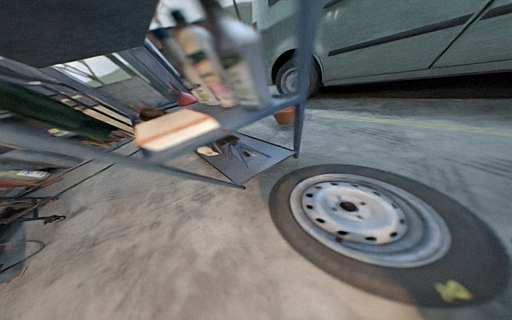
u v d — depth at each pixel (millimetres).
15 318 452
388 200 375
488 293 213
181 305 380
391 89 1182
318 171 483
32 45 298
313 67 1031
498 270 227
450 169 506
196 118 258
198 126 259
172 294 405
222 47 193
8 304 494
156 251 521
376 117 894
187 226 576
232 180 598
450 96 885
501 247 248
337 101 1251
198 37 225
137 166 208
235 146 503
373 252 298
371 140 731
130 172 1095
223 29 173
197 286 406
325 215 368
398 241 314
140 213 703
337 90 1488
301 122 411
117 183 1004
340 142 778
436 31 573
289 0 755
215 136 246
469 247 254
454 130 650
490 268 229
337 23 720
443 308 214
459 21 521
